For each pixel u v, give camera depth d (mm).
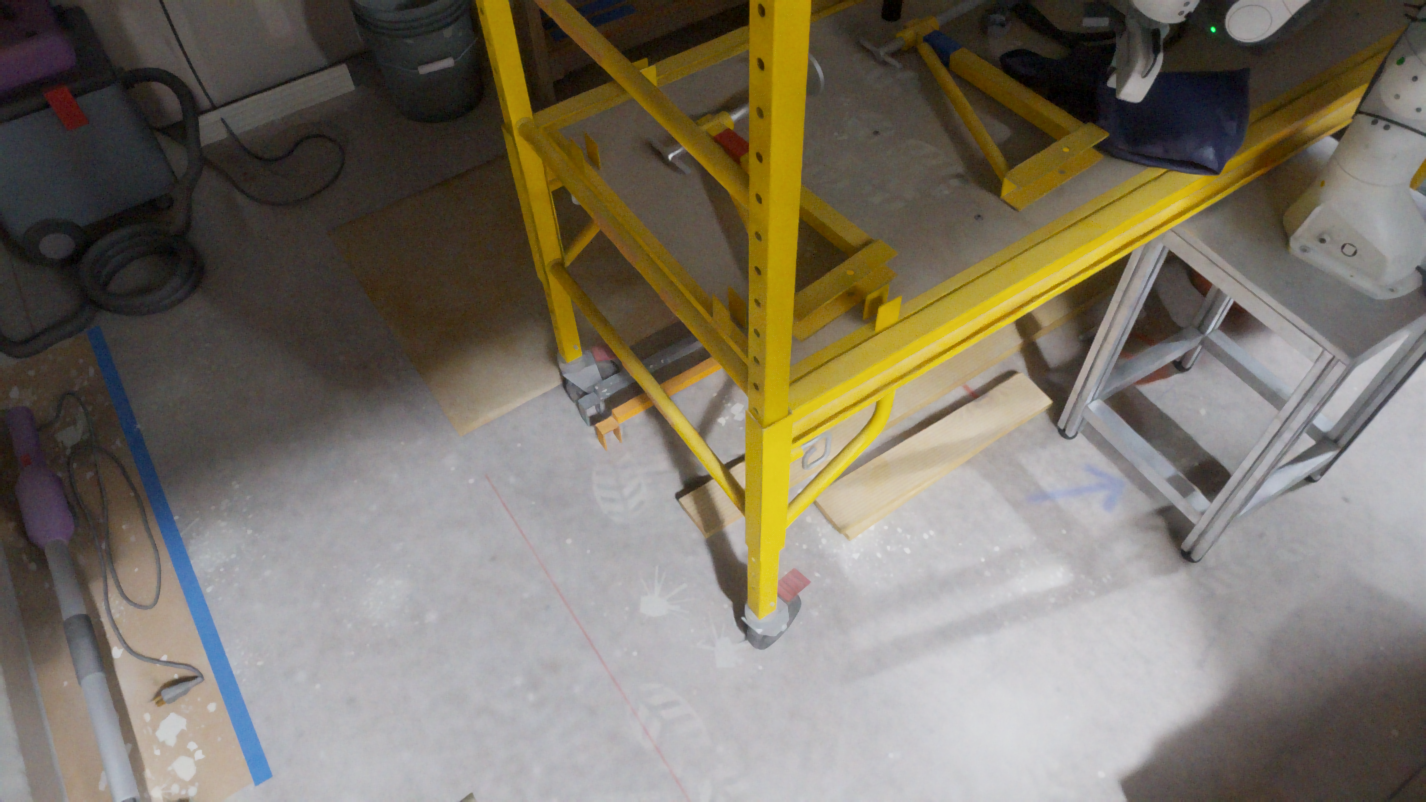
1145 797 1708
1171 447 2135
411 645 1905
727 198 1518
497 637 1911
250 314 2430
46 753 1770
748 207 1017
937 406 2214
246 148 2799
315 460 2167
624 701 1830
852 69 1706
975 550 1998
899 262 1429
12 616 1934
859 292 1374
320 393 2278
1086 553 1988
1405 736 1759
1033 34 1754
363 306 2437
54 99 2270
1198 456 2119
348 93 2953
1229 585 1940
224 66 2843
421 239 2570
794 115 893
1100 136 1486
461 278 2483
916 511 2055
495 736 1797
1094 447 2139
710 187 1534
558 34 2779
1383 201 1472
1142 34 1398
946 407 2212
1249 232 1602
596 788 1738
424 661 1885
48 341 2360
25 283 2512
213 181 2729
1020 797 1712
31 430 2155
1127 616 1906
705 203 1513
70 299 2474
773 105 869
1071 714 1796
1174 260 2465
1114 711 1797
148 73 2500
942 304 1377
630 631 1912
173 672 1883
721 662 1870
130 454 2187
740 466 2087
